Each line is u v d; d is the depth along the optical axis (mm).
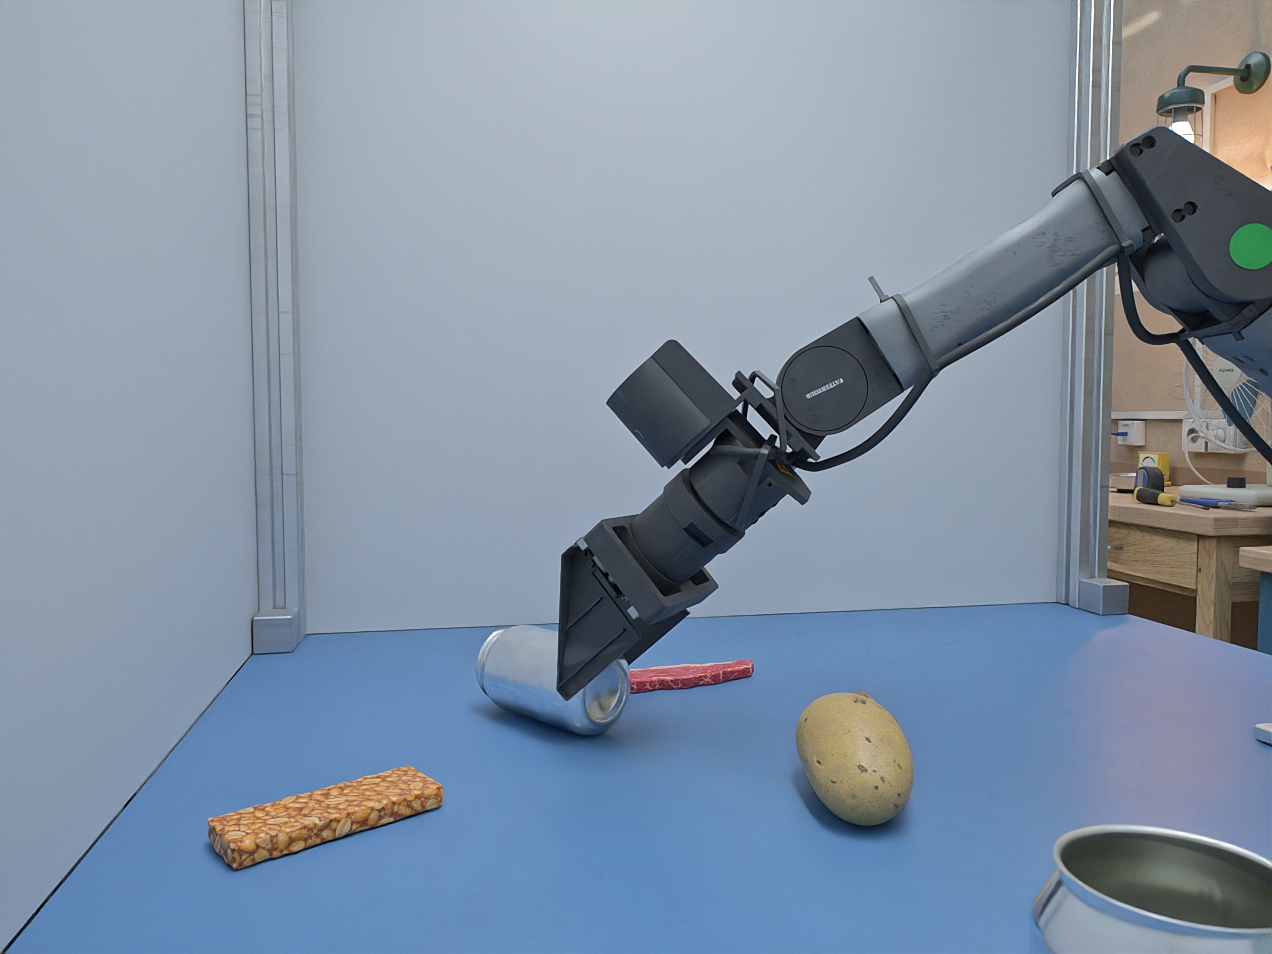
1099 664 866
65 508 472
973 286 579
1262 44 2151
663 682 786
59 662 463
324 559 989
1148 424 2513
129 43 578
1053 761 622
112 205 544
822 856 487
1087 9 1085
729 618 1066
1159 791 572
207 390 754
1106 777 594
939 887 455
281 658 891
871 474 1101
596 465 1038
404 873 470
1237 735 672
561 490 1032
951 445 1118
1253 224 543
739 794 568
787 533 1085
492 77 993
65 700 469
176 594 662
